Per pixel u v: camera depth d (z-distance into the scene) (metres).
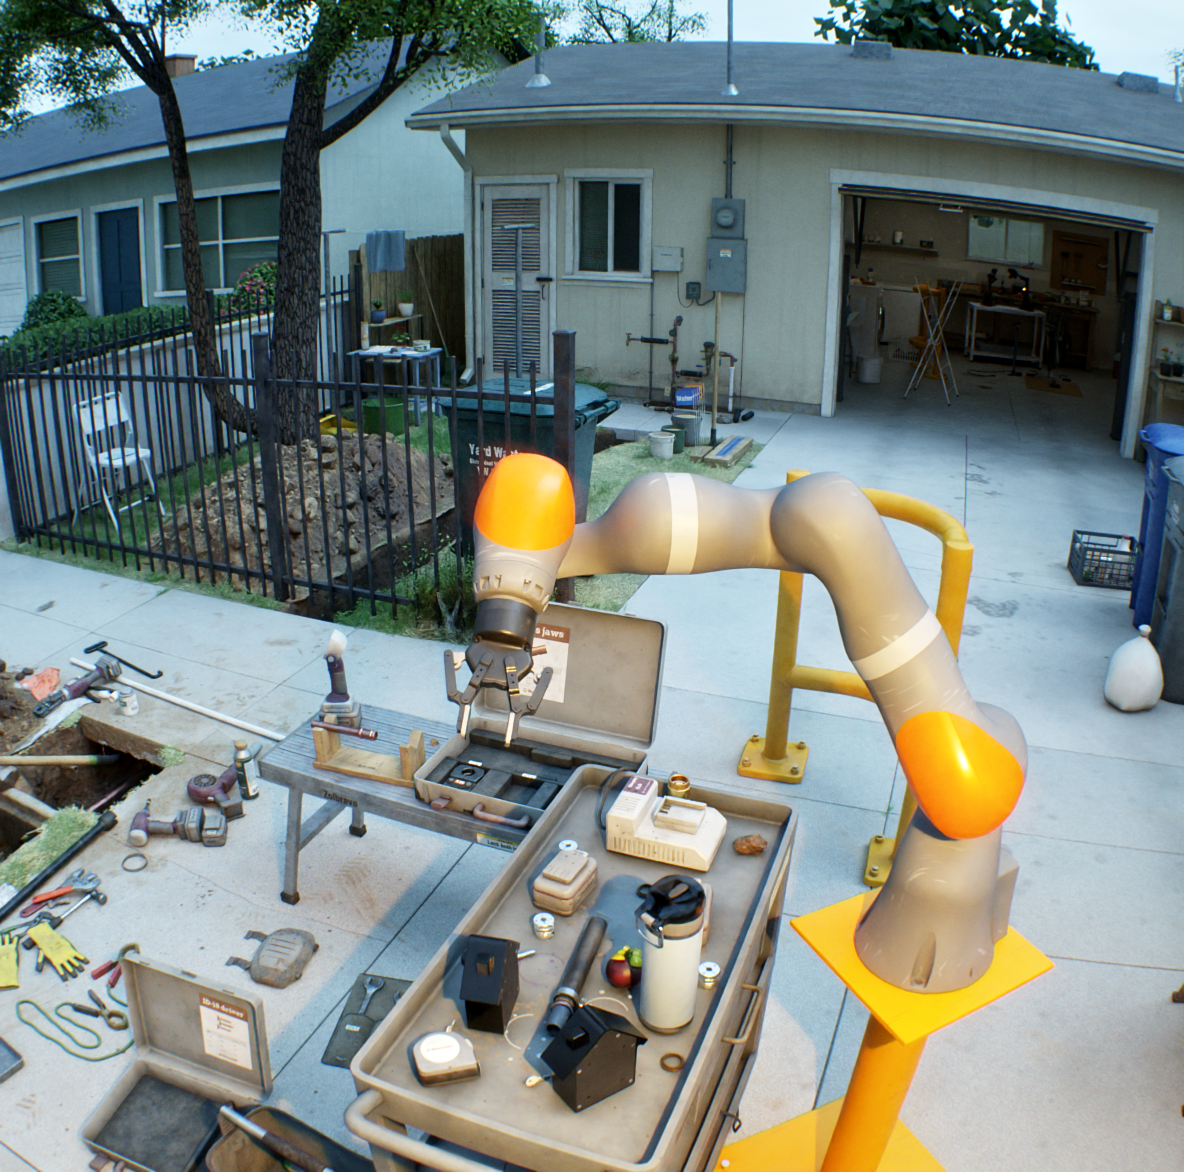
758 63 9.103
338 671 2.641
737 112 7.516
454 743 2.546
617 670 2.537
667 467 7.040
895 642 1.276
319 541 5.372
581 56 10.298
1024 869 2.808
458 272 10.437
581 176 8.709
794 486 1.295
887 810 3.161
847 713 3.781
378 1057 1.242
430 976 1.374
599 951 1.486
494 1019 1.298
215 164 10.793
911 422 8.642
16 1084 1.887
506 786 2.413
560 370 3.830
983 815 1.224
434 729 2.706
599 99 8.115
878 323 11.407
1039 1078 2.007
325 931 2.592
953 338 13.458
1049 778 3.283
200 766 3.355
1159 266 7.082
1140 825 2.962
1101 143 6.462
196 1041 1.990
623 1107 1.184
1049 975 2.351
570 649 2.577
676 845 1.670
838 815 3.145
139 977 2.003
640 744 2.507
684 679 4.058
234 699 3.829
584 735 2.544
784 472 6.966
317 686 3.957
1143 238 7.058
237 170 10.711
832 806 3.195
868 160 7.753
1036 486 6.824
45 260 12.452
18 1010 2.120
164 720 3.644
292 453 5.754
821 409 8.684
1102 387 11.202
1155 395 7.478
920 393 9.985
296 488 5.468
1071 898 2.650
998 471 7.173
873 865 2.839
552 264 9.126
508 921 1.551
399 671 4.098
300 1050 2.160
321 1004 2.320
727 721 3.737
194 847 2.909
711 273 8.518
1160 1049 2.016
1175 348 7.265
